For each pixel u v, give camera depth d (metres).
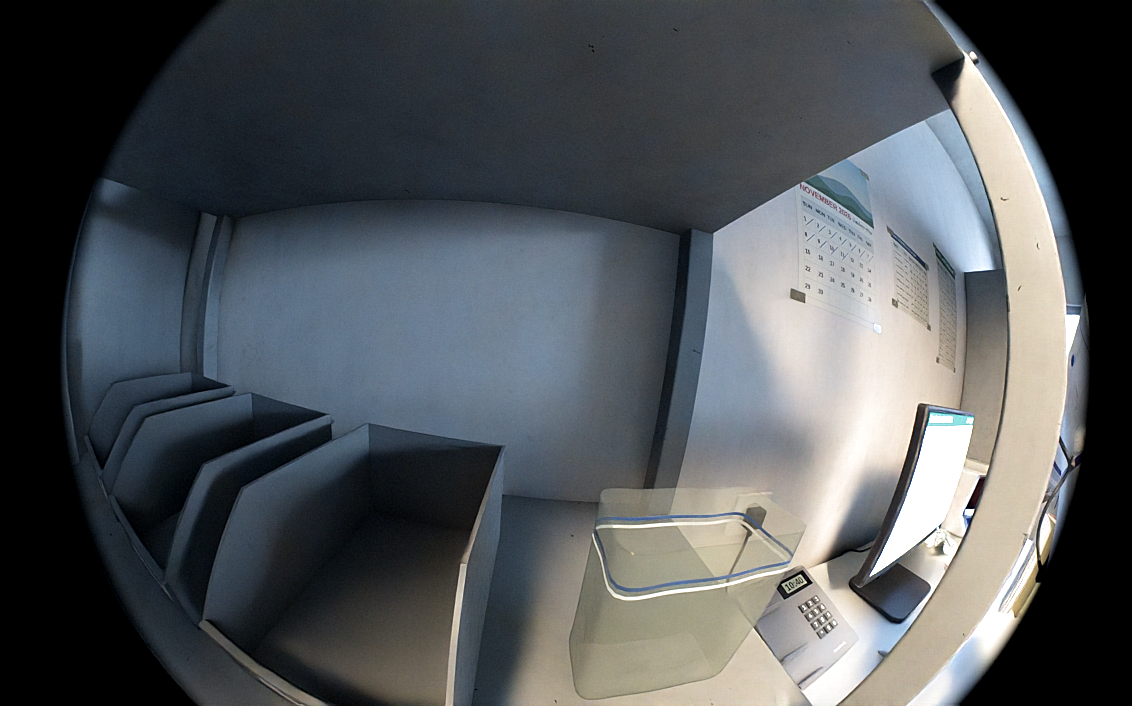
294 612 0.103
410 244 0.354
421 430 0.376
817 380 0.440
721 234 0.398
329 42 0.067
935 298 0.498
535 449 0.395
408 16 0.071
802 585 0.332
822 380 0.442
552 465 0.399
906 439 0.511
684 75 0.118
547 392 0.390
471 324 0.373
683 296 0.357
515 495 0.398
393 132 0.186
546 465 0.398
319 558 0.159
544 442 0.395
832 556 0.506
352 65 0.096
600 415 0.400
